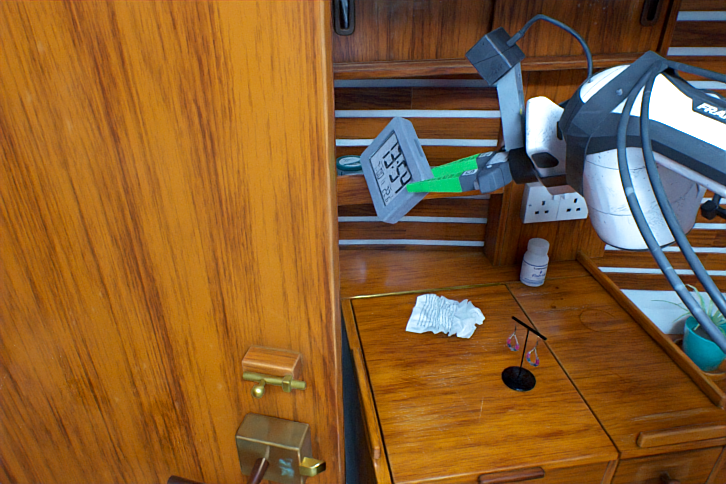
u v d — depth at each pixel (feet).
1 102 1.371
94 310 1.697
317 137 1.208
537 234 3.908
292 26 1.096
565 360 3.122
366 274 3.934
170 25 1.158
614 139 1.402
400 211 2.421
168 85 1.232
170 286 1.561
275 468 1.707
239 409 1.775
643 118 1.179
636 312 3.395
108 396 1.918
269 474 1.732
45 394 2.010
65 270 1.635
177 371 1.752
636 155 1.393
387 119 3.699
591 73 1.894
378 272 3.956
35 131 1.392
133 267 1.558
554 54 2.916
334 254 1.388
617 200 1.552
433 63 2.827
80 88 1.293
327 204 1.292
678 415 2.759
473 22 2.815
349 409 3.779
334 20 2.699
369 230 4.157
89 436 2.085
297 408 1.701
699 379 2.903
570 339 3.283
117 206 1.455
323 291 1.432
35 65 1.291
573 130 1.490
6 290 1.753
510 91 1.955
